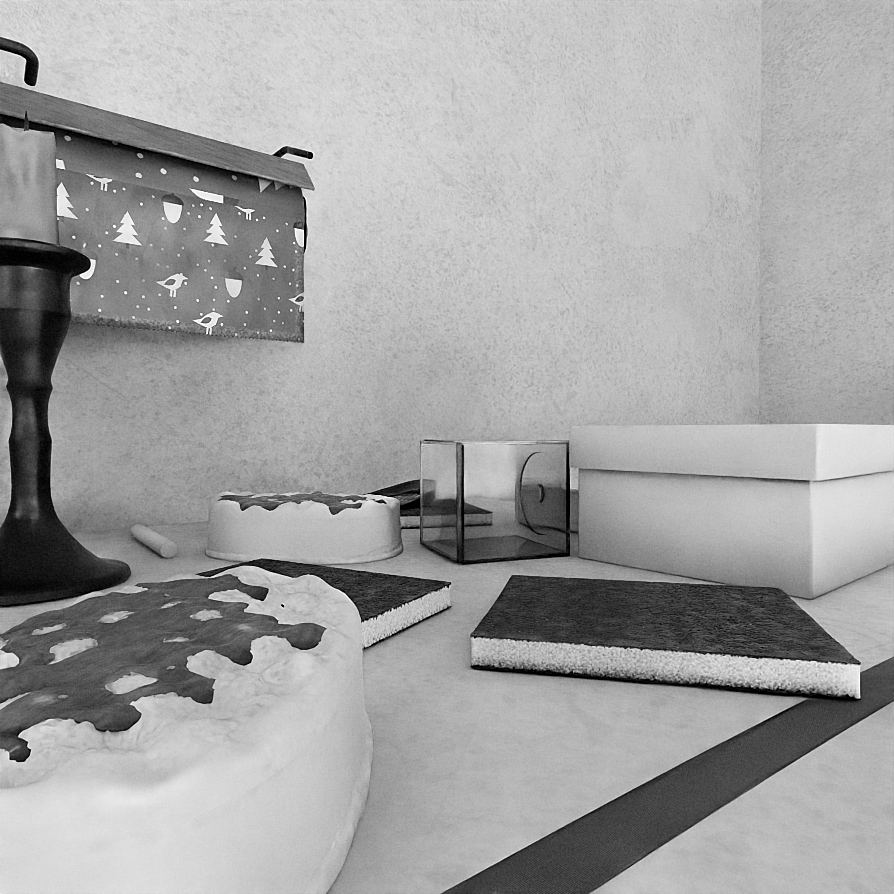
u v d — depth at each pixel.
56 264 0.340
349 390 0.713
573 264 0.935
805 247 1.201
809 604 0.310
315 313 0.687
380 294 0.736
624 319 1.009
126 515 0.577
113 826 0.087
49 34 0.536
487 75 0.830
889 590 0.337
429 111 0.775
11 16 0.520
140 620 0.159
